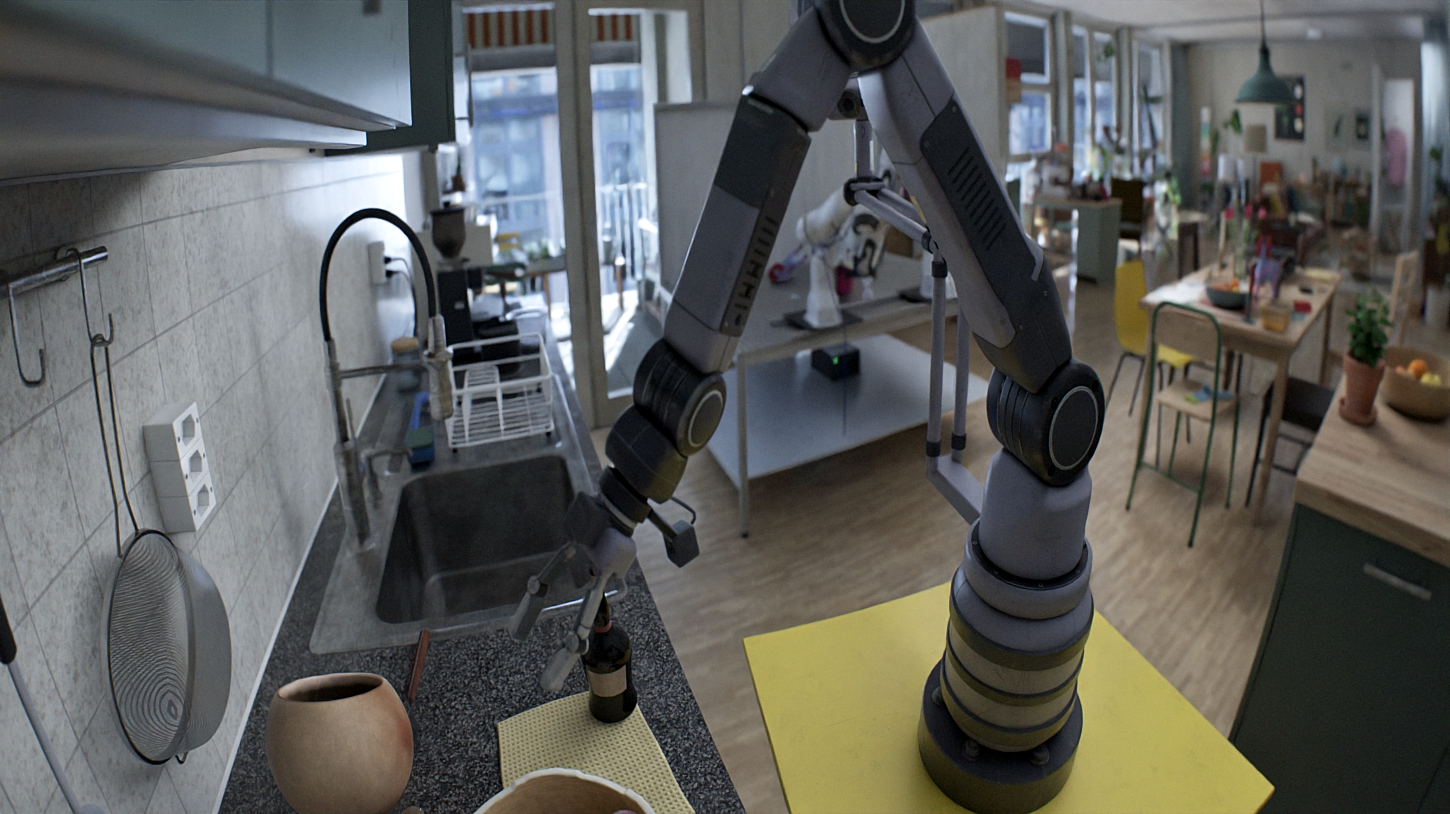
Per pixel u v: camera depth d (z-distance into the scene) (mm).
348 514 869
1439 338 2444
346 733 404
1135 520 2168
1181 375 3392
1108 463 2649
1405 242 4911
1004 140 4919
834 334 2632
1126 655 595
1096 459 2712
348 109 354
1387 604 482
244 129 254
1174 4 7347
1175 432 2338
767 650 752
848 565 2325
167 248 506
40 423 257
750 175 425
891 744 581
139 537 341
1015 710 466
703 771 539
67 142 115
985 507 534
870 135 957
